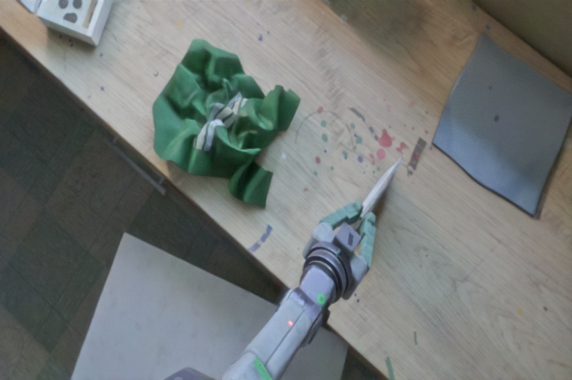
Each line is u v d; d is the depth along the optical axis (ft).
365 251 2.303
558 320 2.762
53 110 5.970
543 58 3.067
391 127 2.977
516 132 2.956
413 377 2.701
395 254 2.830
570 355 2.726
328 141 2.959
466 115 2.976
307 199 2.890
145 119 2.981
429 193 2.899
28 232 5.684
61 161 5.848
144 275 3.361
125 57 3.058
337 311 2.767
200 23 3.105
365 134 2.968
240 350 3.268
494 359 2.721
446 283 2.800
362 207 2.461
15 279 5.581
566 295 2.789
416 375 2.703
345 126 2.978
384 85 3.029
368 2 3.137
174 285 3.348
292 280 2.799
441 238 2.849
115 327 3.295
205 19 3.110
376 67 3.052
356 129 2.974
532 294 2.789
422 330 2.749
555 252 2.835
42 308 5.521
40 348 5.438
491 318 2.763
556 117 2.976
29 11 2.967
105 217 5.721
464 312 2.769
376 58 3.063
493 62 3.043
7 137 5.903
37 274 5.593
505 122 2.968
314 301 1.976
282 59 3.061
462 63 3.058
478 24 3.109
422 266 2.817
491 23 3.111
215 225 5.044
